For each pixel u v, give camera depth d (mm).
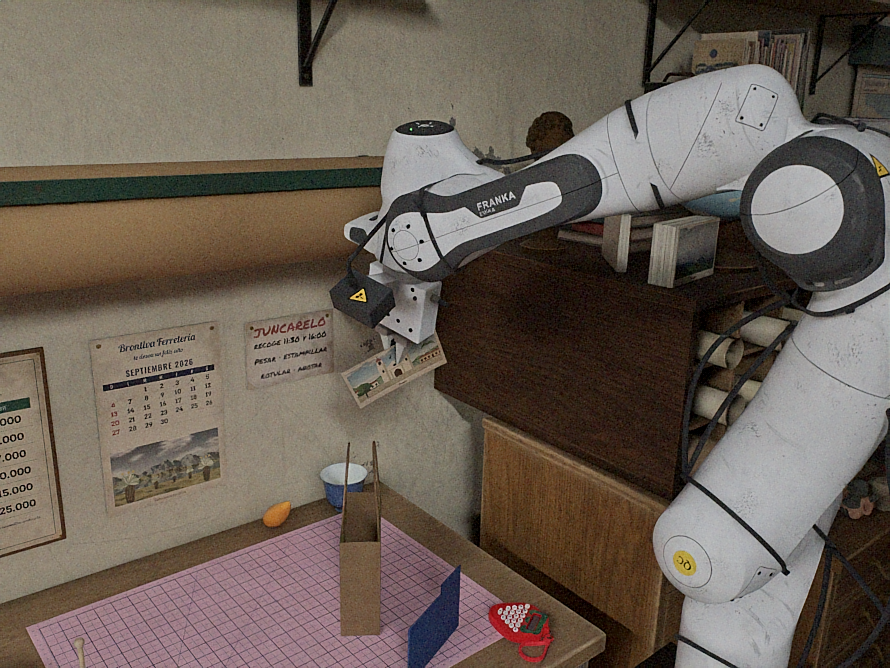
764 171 612
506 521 1547
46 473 1218
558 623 1215
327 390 1519
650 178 727
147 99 1187
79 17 1105
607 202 748
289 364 1448
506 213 777
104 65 1139
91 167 1033
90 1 1109
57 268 987
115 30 1137
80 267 1005
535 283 1397
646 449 1259
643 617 1305
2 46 1056
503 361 1497
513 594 1283
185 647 1136
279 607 1230
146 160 1207
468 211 797
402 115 1477
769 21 2143
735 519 696
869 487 1766
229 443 1413
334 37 1354
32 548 1232
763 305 1344
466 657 1134
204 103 1242
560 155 747
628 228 1283
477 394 1574
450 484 1792
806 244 600
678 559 715
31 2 1065
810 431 682
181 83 1213
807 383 677
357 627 1166
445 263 833
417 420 1683
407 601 1253
